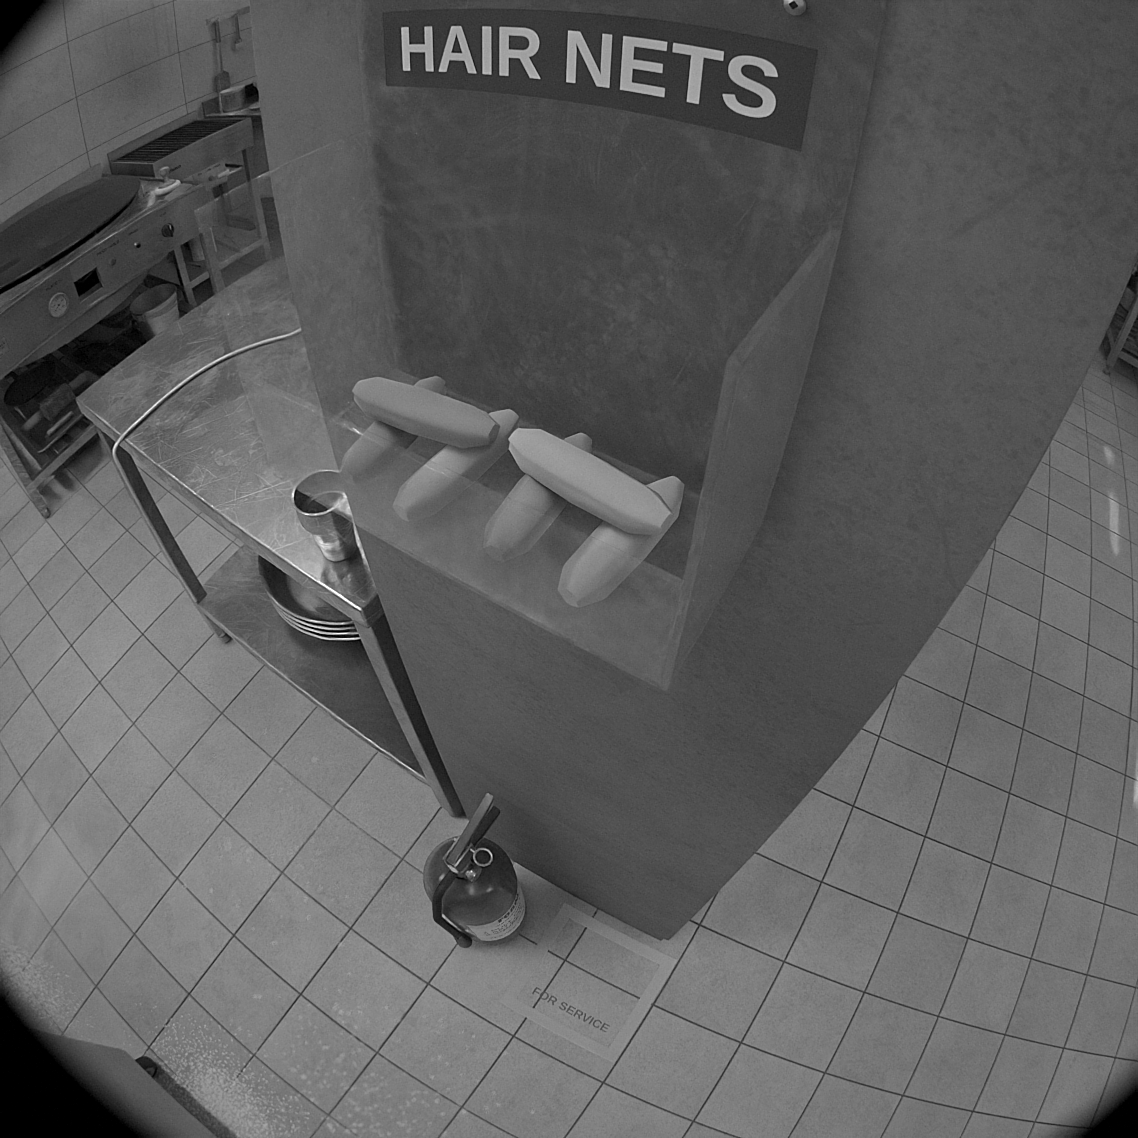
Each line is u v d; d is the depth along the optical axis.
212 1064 0.895
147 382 1.018
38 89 1.651
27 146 1.766
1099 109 0.145
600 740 0.631
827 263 0.223
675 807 0.657
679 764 0.583
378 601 0.769
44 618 1.570
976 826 1.370
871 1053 1.023
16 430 1.886
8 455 1.587
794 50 0.185
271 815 1.319
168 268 2.672
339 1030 1.017
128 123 2.210
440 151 0.290
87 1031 0.845
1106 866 1.255
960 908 1.234
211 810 1.301
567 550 0.452
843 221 0.222
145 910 1.100
